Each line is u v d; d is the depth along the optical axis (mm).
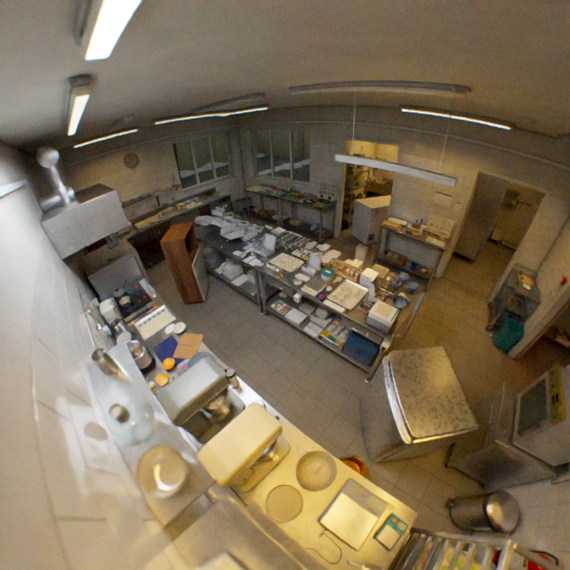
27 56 282
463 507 1215
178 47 552
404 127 2939
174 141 4402
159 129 3880
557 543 531
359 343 2370
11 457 204
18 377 343
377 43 589
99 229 1664
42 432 312
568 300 1681
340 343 2545
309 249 3105
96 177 3404
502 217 4890
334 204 4661
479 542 465
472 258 4231
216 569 290
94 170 3316
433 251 3751
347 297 2322
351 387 2486
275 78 1286
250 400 1552
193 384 1137
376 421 1721
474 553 474
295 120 4157
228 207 5516
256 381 2605
